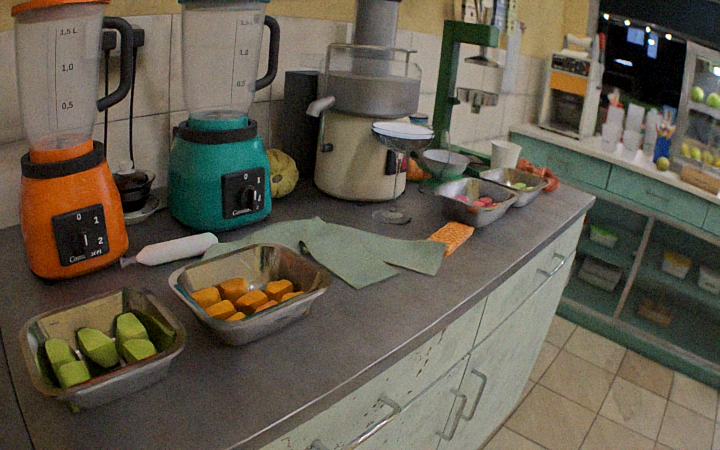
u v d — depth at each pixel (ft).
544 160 6.168
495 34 3.337
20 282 1.556
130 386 1.115
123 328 1.278
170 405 1.148
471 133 5.568
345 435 1.582
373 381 1.570
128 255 1.911
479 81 5.294
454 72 3.723
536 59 6.444
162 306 1.332
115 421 1.041
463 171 3.226
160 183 2.762
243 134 2.117
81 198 1.574
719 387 4.606
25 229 1.492
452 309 1.772
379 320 1.668
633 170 5.167
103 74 2.194
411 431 2.124
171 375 1.265
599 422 4.429
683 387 4.833
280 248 1.783
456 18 4.491
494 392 3.253
